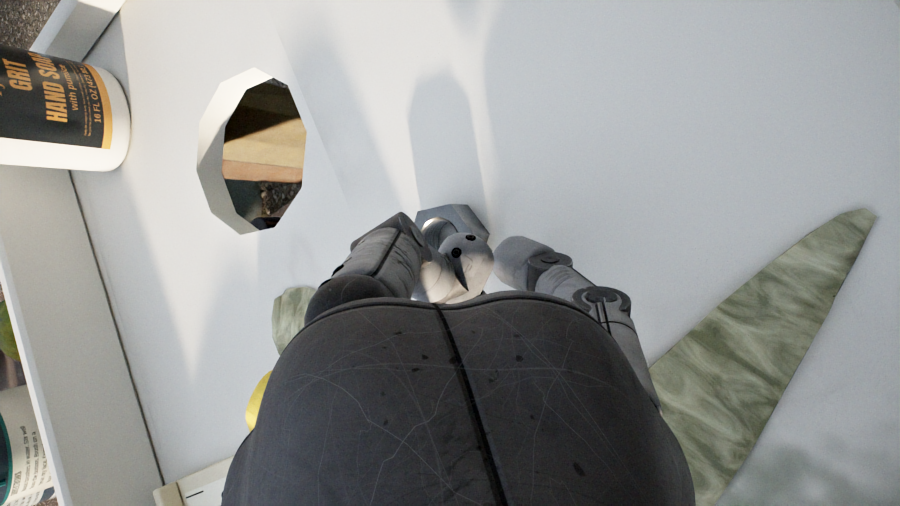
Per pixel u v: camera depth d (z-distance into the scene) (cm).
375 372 7.9
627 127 20.4
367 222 27.1
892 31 16.3
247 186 157.2
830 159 17.2
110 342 38.7
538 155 22.3
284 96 53.6
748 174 18.4
